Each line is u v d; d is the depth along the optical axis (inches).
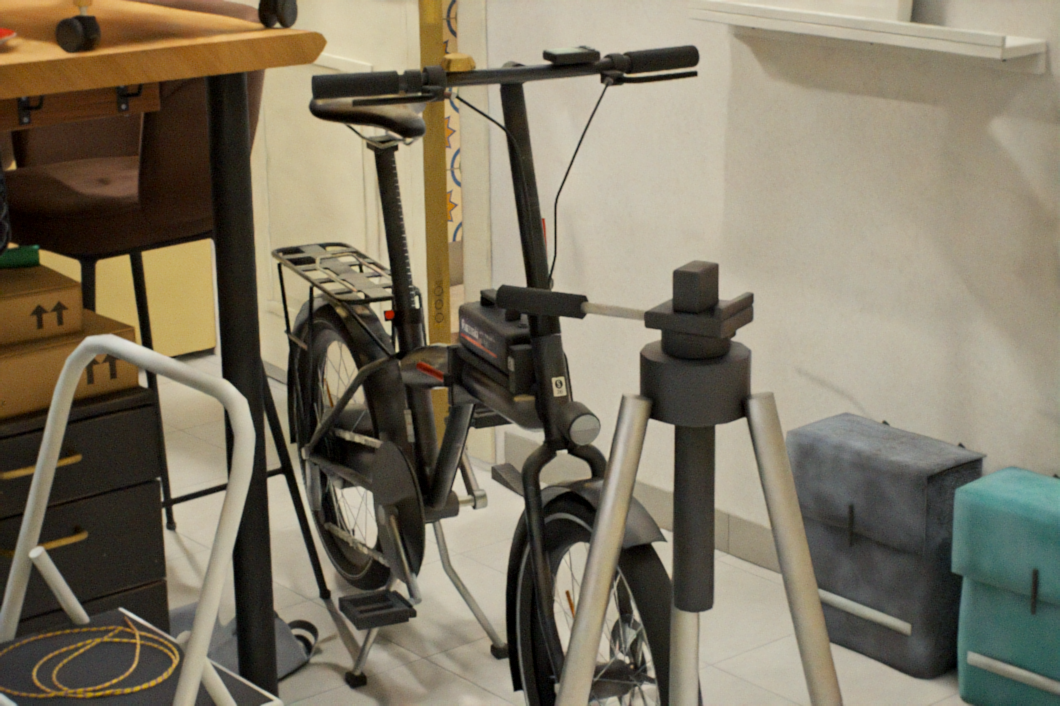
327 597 150.95
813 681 69.68
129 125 151.09
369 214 180.87
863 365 144.36
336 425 147.24
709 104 150.95
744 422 154.28
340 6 179.10
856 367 144.88
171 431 187.53
